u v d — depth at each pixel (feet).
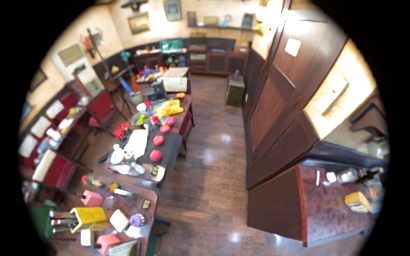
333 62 0.724
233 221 3.570
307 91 1.344
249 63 5.127
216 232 3.391
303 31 1.092
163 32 6.743
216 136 5.523
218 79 8.963
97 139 5.657
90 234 1.462
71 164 3.424
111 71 7.465
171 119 2.947
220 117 6.239
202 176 4.485
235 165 4.712
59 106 3.926
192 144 5.290
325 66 0.872
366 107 0.483
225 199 3.999
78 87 4.338
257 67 3.879
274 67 2.478
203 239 3.274
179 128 3.047
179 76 5.419
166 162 2.504
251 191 3.828
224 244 3.161
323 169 1.579
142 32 6.519
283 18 1.484
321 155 1.413
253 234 3.278
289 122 1.922
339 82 0.704
